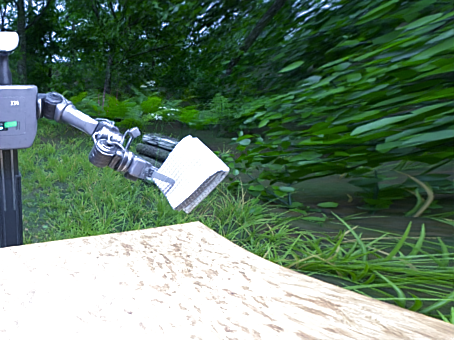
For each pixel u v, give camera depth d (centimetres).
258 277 78.5
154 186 356.8
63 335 61.9
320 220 256.8
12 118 108.5
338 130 228.8
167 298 71.7
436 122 220.9
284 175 277.8
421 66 397.2
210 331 60.7
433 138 206.0
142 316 66.3
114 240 100.2
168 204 289.1
